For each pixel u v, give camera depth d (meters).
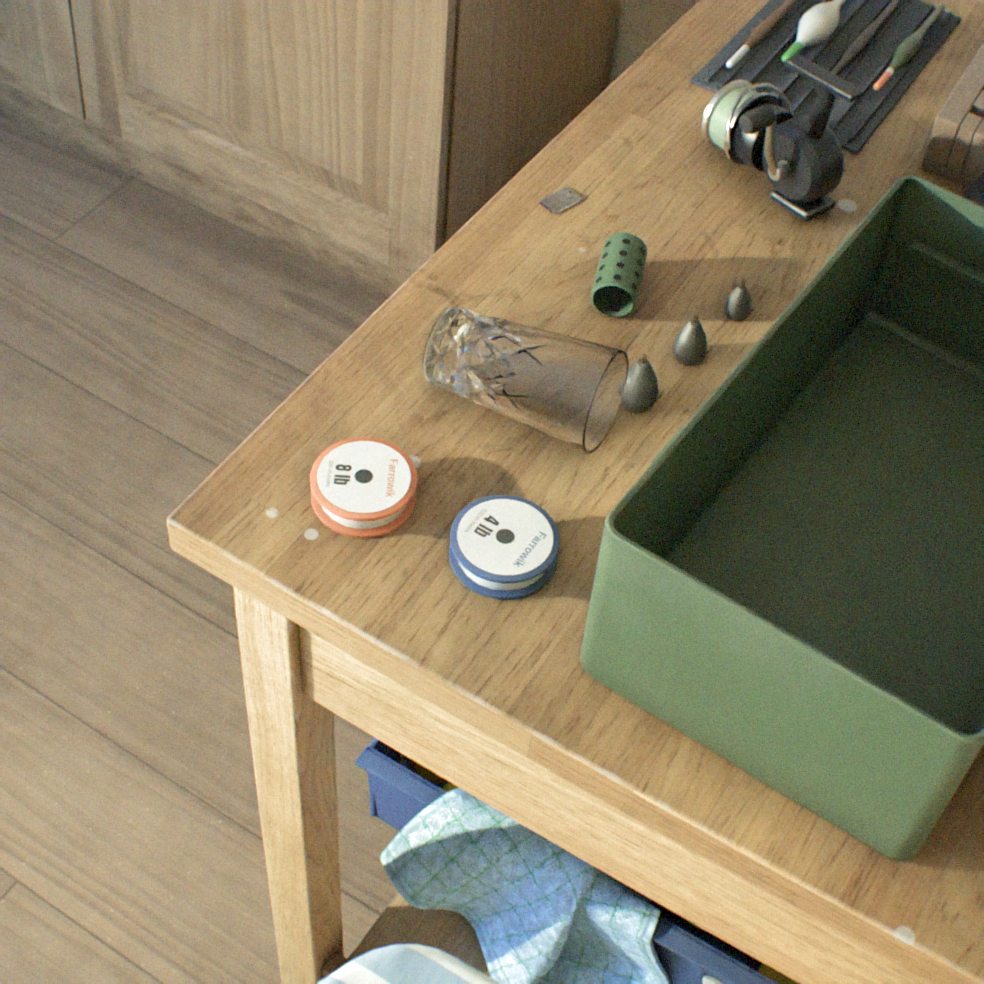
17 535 1.885
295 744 1.066
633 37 2.217
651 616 0.787
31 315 2.123
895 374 1.019
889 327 1.046
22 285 2.159
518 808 0.965
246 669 1.030
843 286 0.956
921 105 1.223
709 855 0.820
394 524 0.915
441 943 1.386
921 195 0.967
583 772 0.834
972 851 0.805
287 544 0.904
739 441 0.920
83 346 2.092
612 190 1.124
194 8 1.972
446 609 0.883
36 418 2.005
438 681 0.856
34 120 2.369
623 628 0.808
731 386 0.841
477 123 1.946
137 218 2.262
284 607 0.898
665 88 1.209
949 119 1.130
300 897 1.261
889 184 1.154
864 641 0.881
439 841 1.305
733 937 0.925
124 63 2.132
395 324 1.023
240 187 2.160
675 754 0.833
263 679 1.026
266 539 0.905
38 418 2.006
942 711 0.854
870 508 0.944
